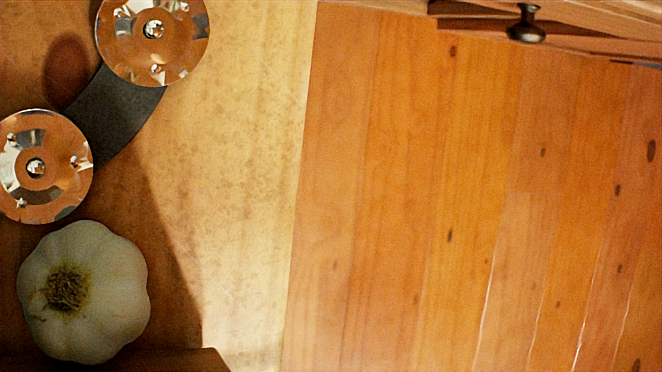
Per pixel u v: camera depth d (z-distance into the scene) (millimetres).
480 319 1348
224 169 252
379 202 1172
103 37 214
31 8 206
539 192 1346
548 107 1308
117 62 218
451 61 1177
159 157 239
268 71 251
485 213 1290
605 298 1532
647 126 1470
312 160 1095
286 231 270
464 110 1213
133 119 228
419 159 1191
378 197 1169
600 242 1475
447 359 1332
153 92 229
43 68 213
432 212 1230
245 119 251
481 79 1216
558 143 1342
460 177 1242
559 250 1414
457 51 1178
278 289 273
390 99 1137
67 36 214
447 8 947
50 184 215
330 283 1162
